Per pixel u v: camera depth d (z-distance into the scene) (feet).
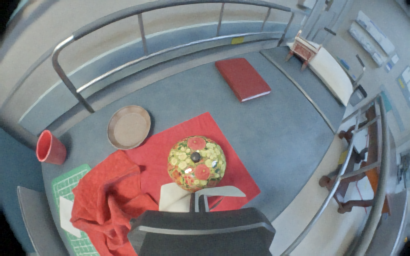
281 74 2.045
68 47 0.823
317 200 3.373
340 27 5.054
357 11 3.173
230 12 1.843
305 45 1.829
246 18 2.116
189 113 1.449
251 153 1.336
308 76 2.223
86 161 1.012
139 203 0.911
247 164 1.277
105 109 1.317
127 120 1.289
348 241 2.369
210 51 2.439
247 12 1.990
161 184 1.078
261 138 1.431
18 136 0.596
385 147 0.564
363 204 2.052
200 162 0.899
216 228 0.256
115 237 0.706
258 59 2.132
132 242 0.226
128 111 1.316
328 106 1.926
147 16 1.249
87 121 1.206
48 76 0.801
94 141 1.127
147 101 1.446
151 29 1.440
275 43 3.395
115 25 1.083
